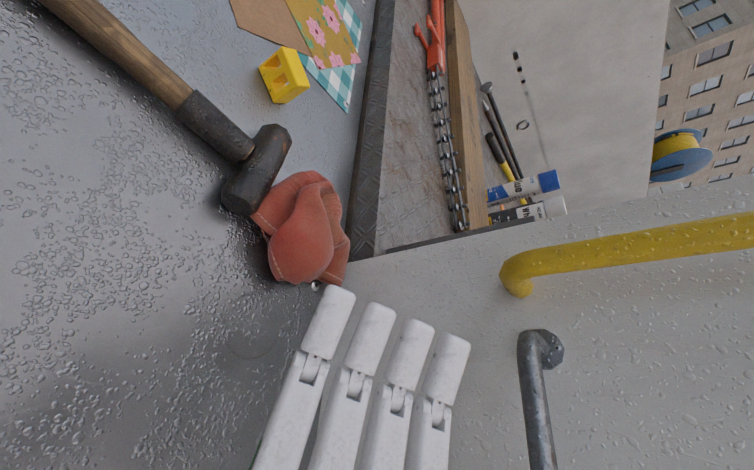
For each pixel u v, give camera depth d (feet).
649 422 0.711
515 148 6.521
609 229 0.917
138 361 0.802
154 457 0.790
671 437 0.682
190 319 0.925
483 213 2.919
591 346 0.830
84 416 0.701
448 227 2.400
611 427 0.744
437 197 2.333
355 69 2.089
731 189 0.792
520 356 0.712
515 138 6.280
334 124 1.753
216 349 0.970
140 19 0.983
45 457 0.643
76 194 0.768
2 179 0.672
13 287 0.654
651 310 0.788
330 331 0.413
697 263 0.773
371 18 2.482
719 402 0.663
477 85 4.868
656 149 7.485
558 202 2.953
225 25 1.257
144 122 0.931
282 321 1.194
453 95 3.206
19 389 0.633
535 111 5.675
